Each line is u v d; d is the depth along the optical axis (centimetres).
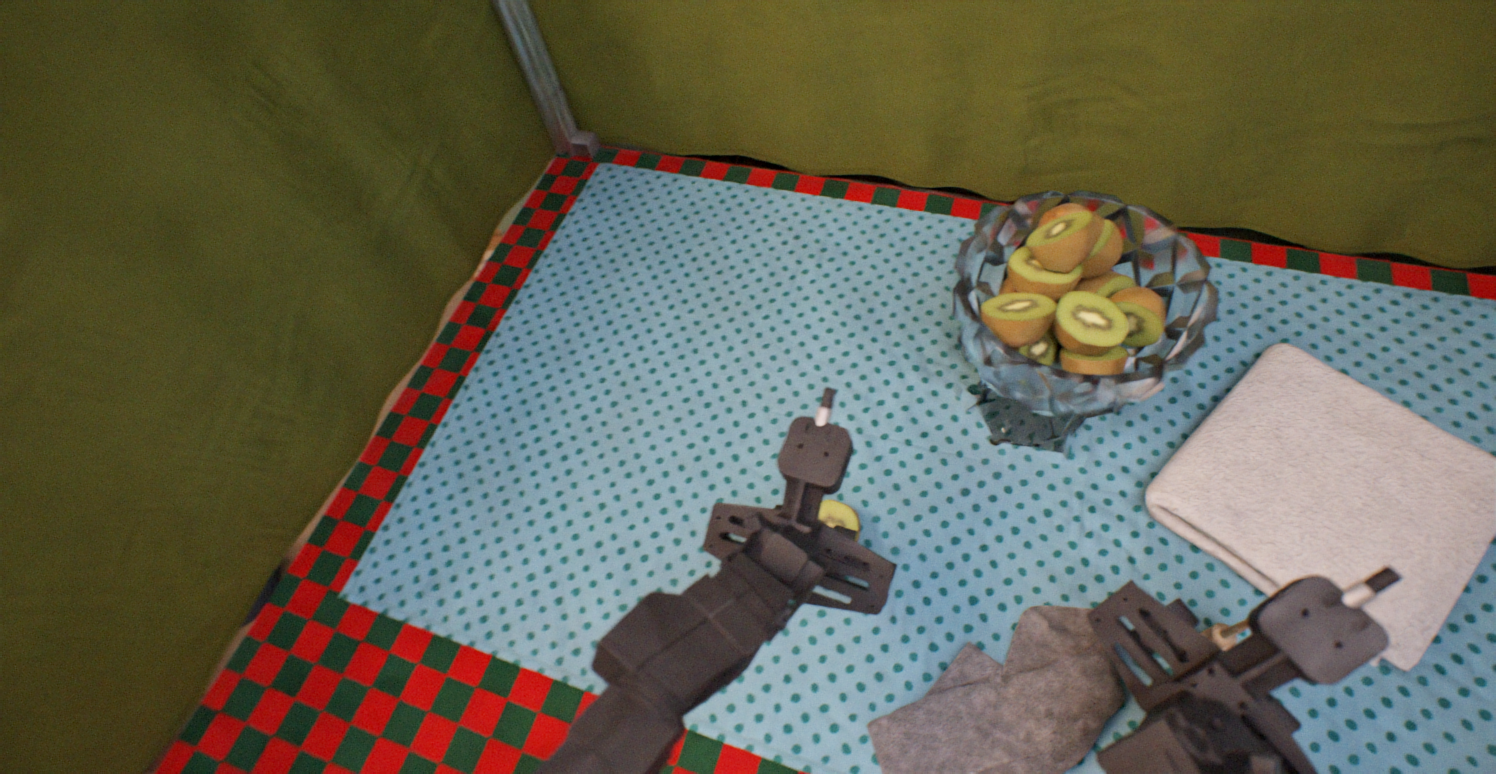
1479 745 56.2
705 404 81.3
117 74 53.4
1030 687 59.0
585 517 75.8
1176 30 67.9
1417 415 70.5
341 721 67.9
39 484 54.9
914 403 78.1
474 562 74.7
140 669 64.6
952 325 82.7
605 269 93.8
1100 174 84.4
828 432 53.1
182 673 68.6
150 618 64.9
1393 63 65.1
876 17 77.8
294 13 64.9
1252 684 41.9
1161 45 69.7
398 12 76.4
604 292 91.8
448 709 67.3
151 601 64.7
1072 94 77.6
